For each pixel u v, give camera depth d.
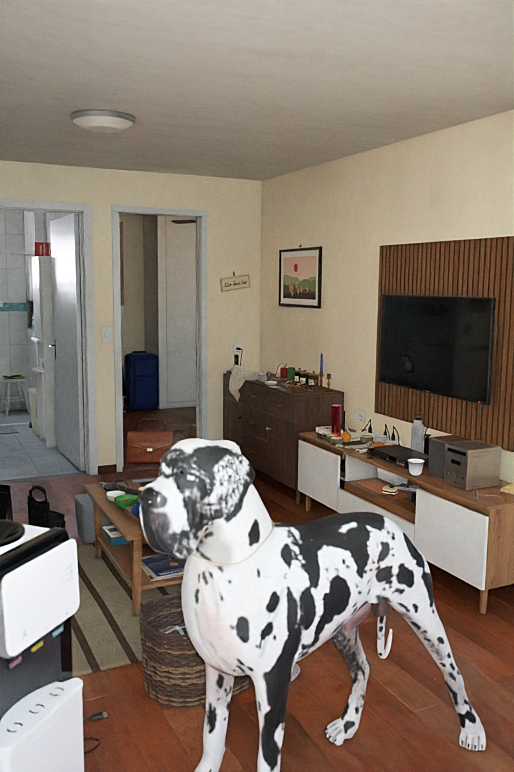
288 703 2.679
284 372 5.805
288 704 2.673
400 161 4.397
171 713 2.610
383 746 2.434
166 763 2.338
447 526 3.548
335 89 3.227
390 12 2.307
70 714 1.845
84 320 5.663
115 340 5.751
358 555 2.124
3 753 1.623
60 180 5.416
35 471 5.909
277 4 2.250
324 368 5.347
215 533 1.917
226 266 6.096
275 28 2.462
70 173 5.441
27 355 8.678
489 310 3.642
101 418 5.793
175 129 4.103
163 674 2.630
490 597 3.603
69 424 6.170
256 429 5.553
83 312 5.674
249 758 2.366
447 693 2.753
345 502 4.398
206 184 5.923
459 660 2.996
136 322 9.217
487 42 2.584
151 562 3.606
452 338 3.904
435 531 3.634
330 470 4.540
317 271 5.343
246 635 1.906
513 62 2.813
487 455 3.571
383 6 2.258
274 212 5.947
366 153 4.717
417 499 3.753
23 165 5.288
